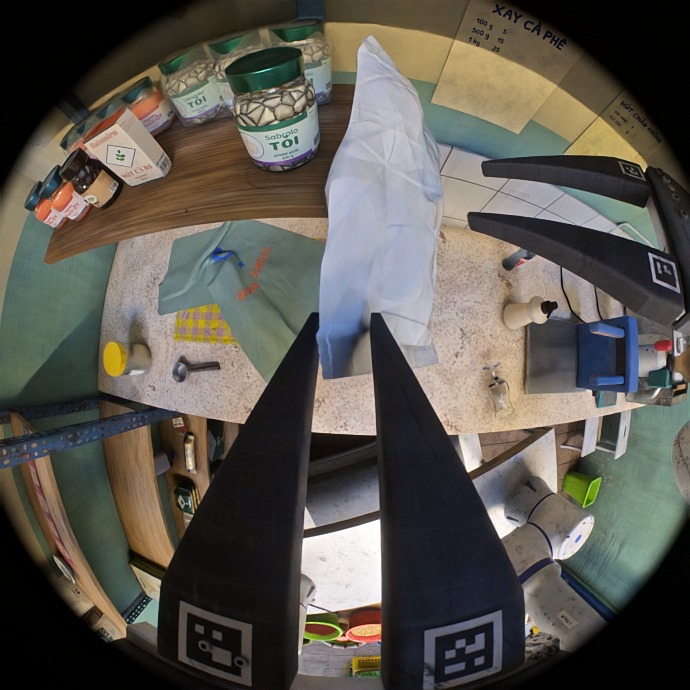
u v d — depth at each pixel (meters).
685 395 0.322
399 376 0.073
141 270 0.562
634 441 0.871
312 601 0.523
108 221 0.184
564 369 0.544
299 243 0.570
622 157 0.150
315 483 1.129
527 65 0.106
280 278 0.564
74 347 0.438
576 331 0.552
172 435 0.883
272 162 0.170
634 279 0.051
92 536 0.344
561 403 0.564
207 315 0.558
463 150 0.315
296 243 0.570
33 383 0.272
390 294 0.124
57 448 0.218
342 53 0.160
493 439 1.406
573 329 0.552
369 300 0.109
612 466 1.024
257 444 0.057
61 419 0.365
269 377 0.551
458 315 0.571
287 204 0.187
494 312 0.574
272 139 0.142
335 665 1.194
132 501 0.515
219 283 0.542
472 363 0.565
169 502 0.861
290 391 0.070
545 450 0.613
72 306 0.418
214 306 0.560
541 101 0.154
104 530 0.410
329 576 0.575
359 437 1.394
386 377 0.073
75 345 0.442
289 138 0.146
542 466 0.610
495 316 0.573
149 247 0.567
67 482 0.329
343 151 0.091
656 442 0.656
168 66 0.089
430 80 0.191
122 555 0.440
